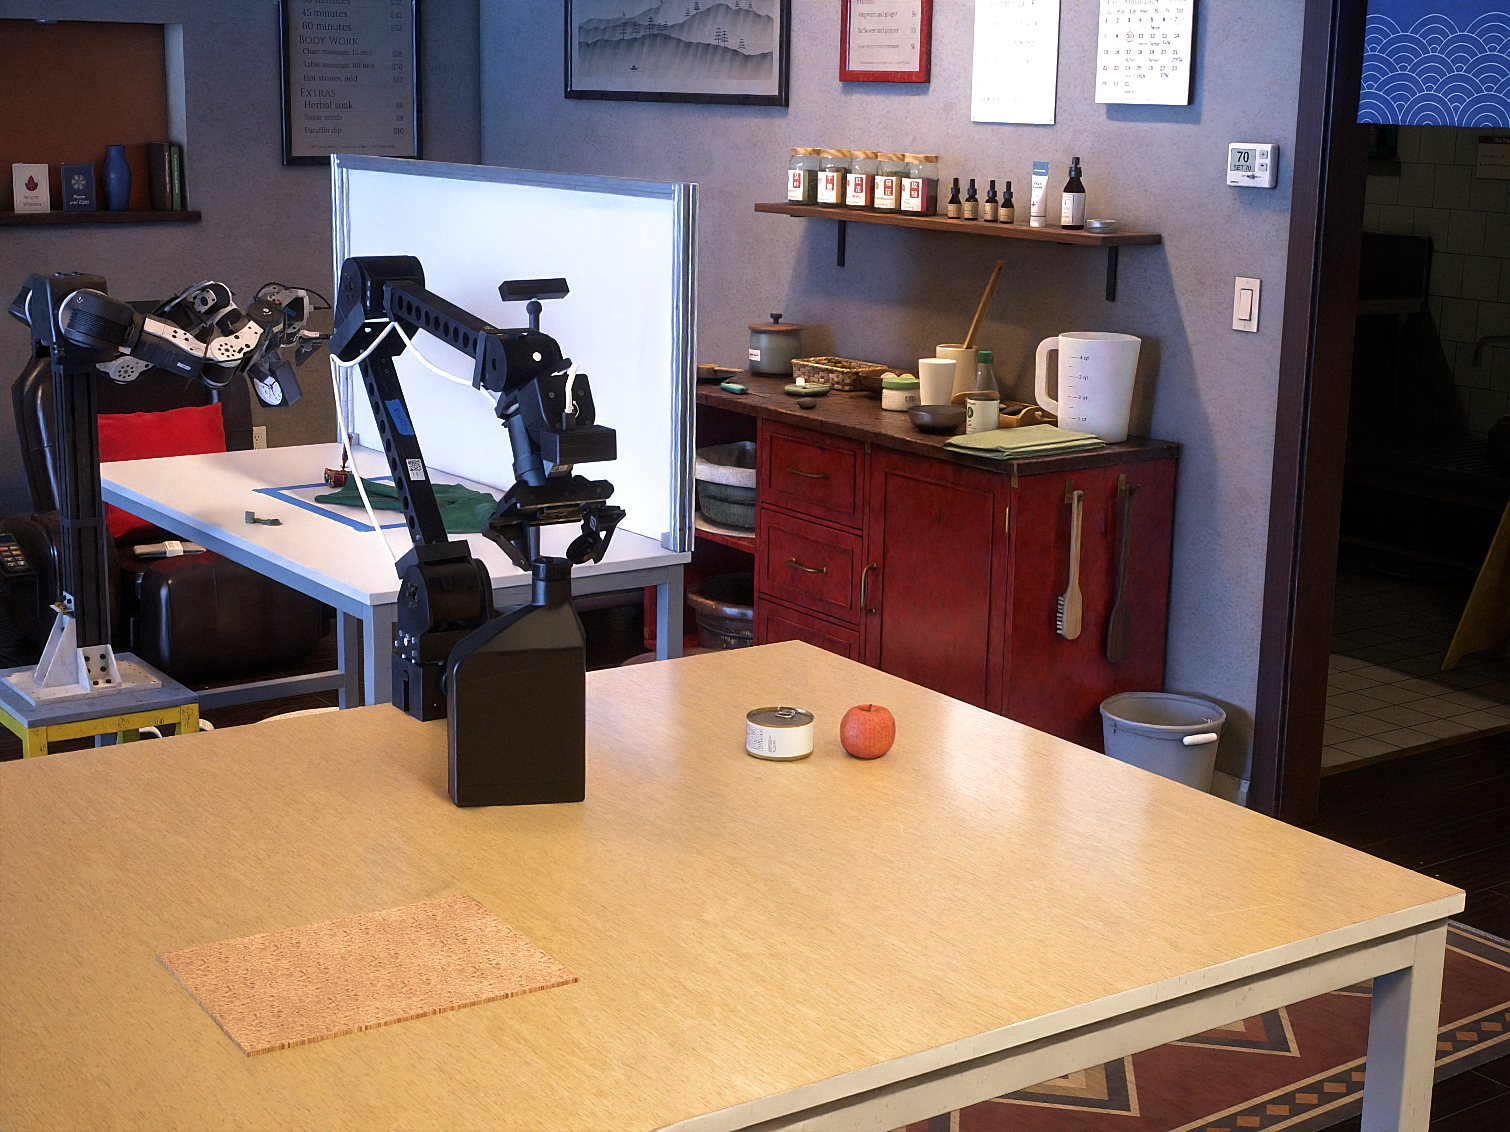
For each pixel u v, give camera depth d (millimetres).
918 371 5650
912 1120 1754
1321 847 2216
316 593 3813
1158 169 4939
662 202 3943
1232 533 4877
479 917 1978
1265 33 4643
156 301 6364
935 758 2484
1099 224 4931
